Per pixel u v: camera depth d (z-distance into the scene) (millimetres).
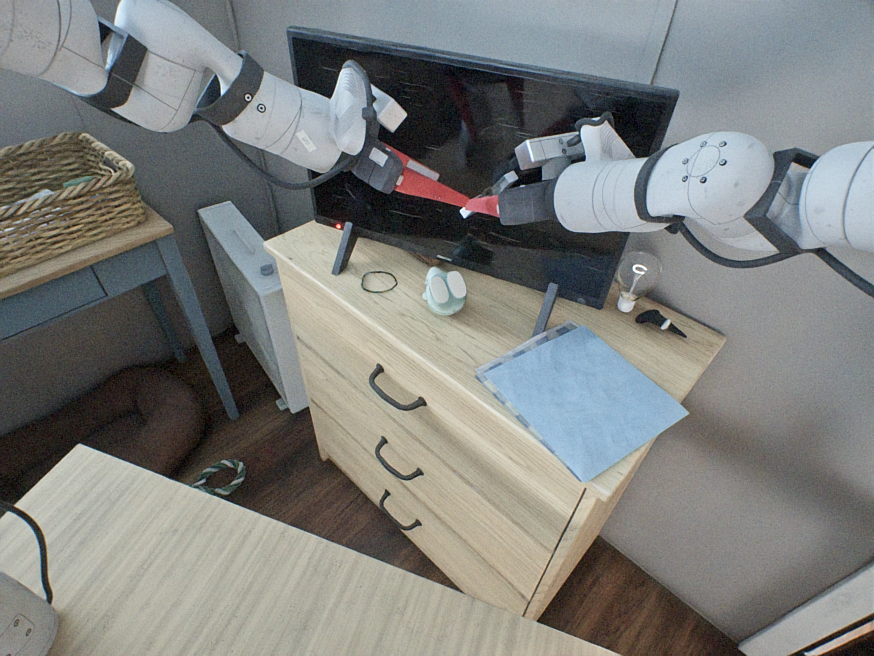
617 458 647
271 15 1274
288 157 511
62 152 1180
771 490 923
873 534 826
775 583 1026
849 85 579
